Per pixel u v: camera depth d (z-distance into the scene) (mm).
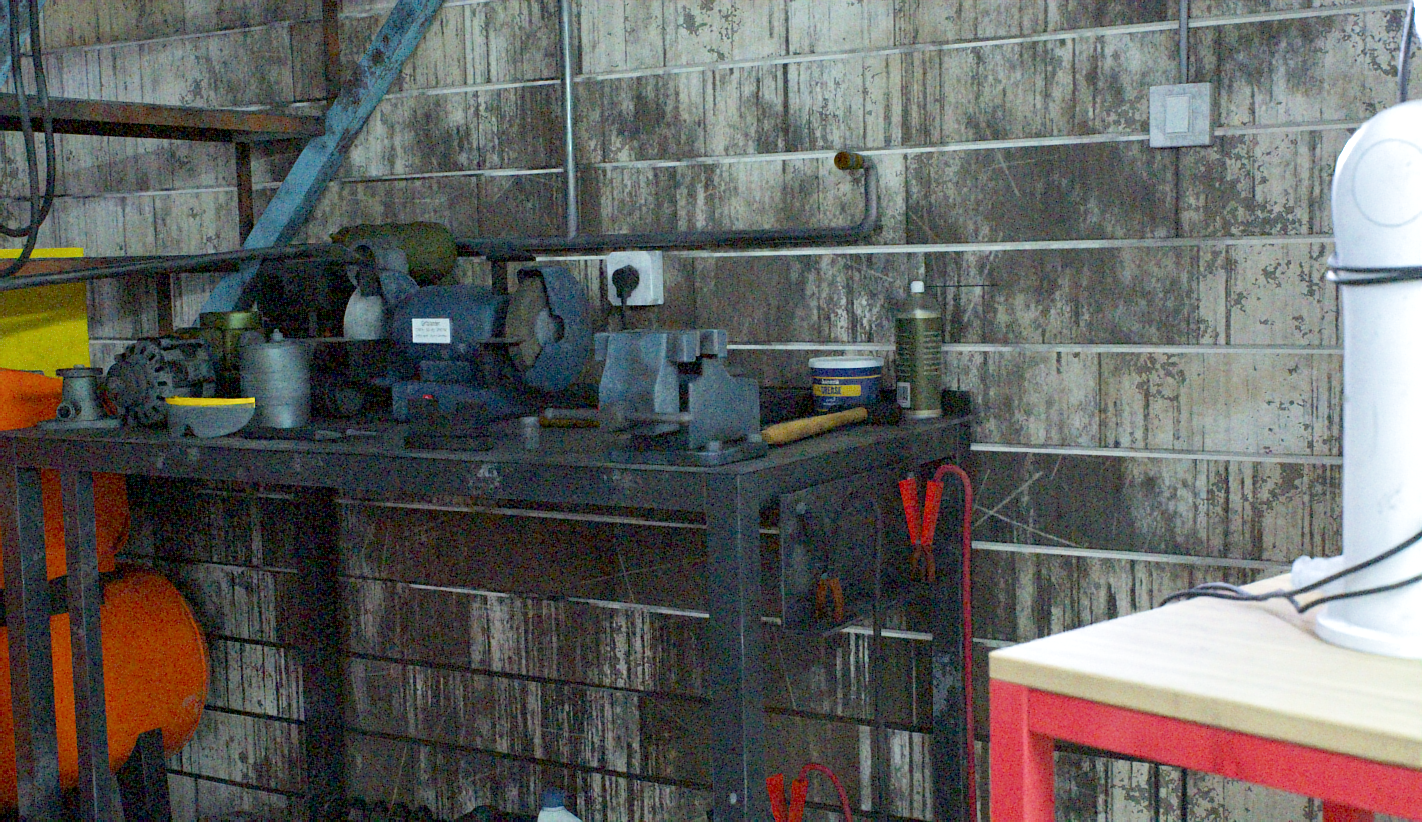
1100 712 986
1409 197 985
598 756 2945
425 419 2226
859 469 2208
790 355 2681
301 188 3095
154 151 3366
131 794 3111
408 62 3019
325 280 2968
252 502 3317
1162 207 2361
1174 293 2363
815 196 2633
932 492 2257
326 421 2651
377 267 2789
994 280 2496
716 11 2692
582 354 2577
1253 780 916
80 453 2528
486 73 2933
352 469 2254
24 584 2625
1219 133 2312
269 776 3362
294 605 3284
